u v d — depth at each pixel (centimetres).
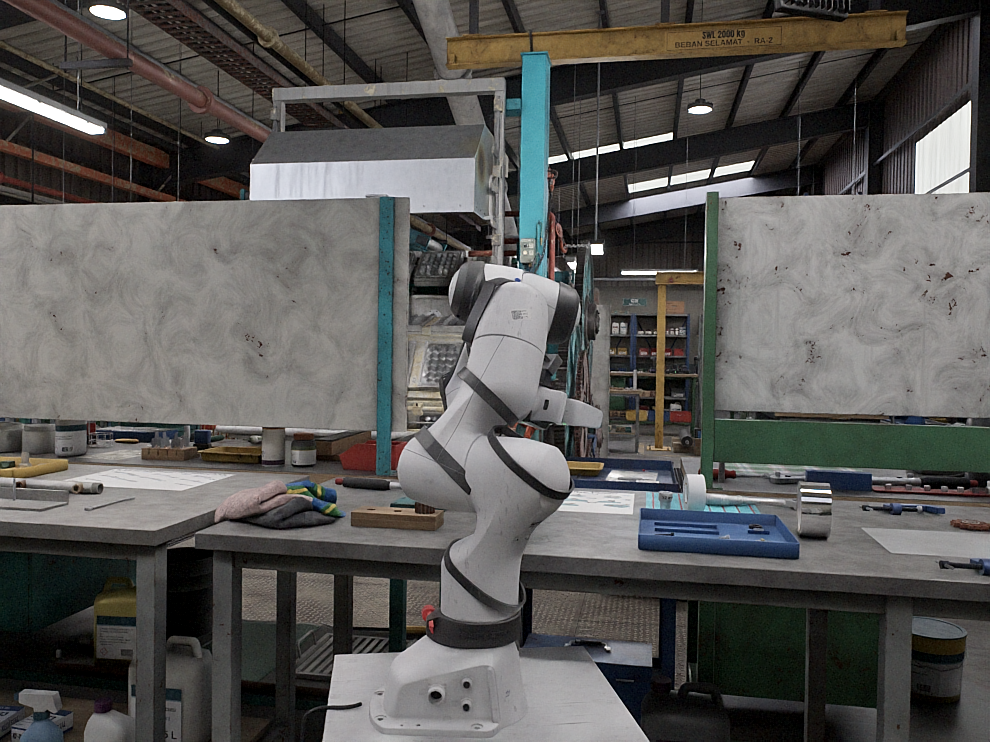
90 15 802.4
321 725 258.5
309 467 233.9
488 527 108.2
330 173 469.0
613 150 1621.8
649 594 137.4
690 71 1039.6
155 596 154.6
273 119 517.4
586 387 585.5
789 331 205.5
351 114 898.6
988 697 239.3
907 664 129.4
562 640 248.1
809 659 189.4
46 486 187.8
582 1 935.0
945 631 239.6
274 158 479.8
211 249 230.6
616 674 230.2
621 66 1065.0
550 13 953.9
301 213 225.3
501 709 108.9
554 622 361.5
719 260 208.4
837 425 201.0
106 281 237.1
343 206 223.0
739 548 138.3
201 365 231.8
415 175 459.5
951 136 1127.8
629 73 1063.2
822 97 1470.1
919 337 199.8
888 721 130.1
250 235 228.3
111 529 152.5
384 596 395.5
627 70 1063.6
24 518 159.2
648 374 1198.4
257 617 361.1
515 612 111.8
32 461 223.8
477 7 590.9
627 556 137.0
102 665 249.8
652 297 1420.9
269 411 228.1
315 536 147.9
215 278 230.5
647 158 1549.9
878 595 130.5
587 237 2555.4
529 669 129.4
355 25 909.6
